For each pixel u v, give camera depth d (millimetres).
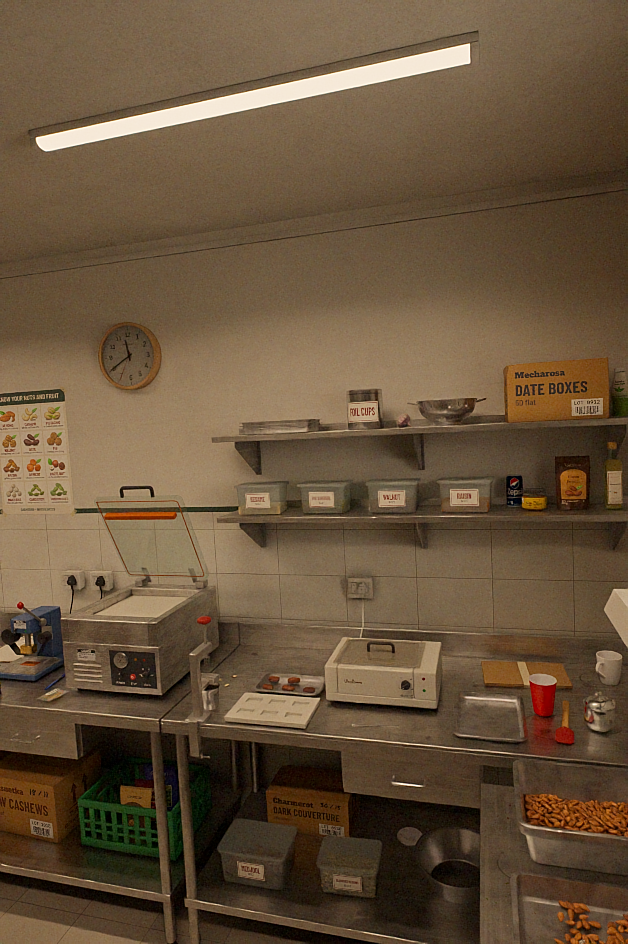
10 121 1585
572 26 1313
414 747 1773
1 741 2211
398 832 2311
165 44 1303
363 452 2453
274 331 2510
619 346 2163
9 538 2976
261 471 2575
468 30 1308
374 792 1830
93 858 2290
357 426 2235
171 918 2103
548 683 1935
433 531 2403
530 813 1400
